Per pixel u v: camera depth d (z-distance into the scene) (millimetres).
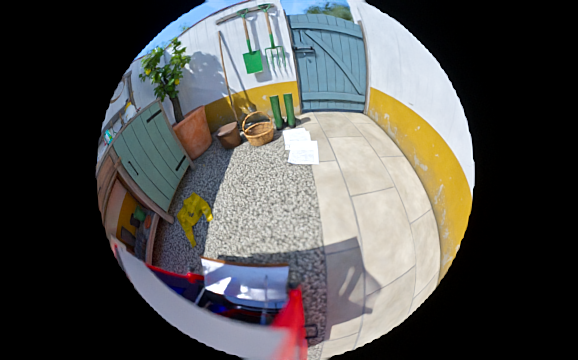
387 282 248
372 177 702
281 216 640
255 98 1265
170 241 531
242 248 535
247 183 824
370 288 271
